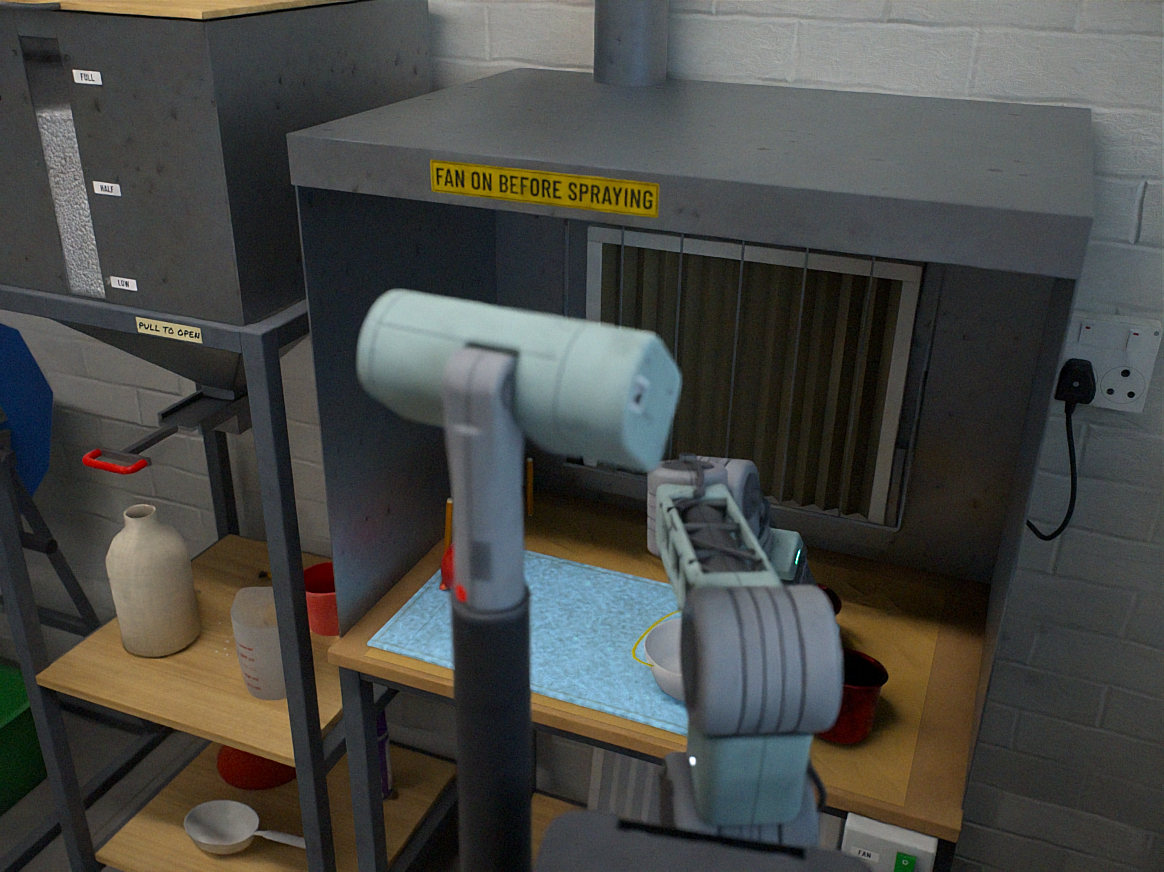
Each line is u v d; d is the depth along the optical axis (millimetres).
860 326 1496
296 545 1495
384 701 1820
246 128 1304
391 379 677
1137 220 1442
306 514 2217
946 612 1521
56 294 1463
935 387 1500
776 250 1478
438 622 1472
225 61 1252
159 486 2345
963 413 1500
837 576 1596
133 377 2244
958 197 956
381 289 1384
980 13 1414
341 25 1441
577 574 1581
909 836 1185
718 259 1525
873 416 1539
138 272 1395
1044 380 1151
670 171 1030
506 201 1095
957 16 1425
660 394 665
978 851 1936
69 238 1422
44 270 1455
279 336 1379
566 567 1597
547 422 643
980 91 1450
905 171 1045
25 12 1298
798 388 1557
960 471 1534
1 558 1717
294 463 2173
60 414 2370
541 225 1623
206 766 2227
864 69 1492
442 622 1473
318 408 1302
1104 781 1789
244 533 2306
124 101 1296
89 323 1444
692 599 748
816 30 1495
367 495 1442
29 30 1306
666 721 1303
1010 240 933
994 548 1561
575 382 627
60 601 2635
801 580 1212
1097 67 1390
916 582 1587
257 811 2121
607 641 1440
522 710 736
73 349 2276
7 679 2429
